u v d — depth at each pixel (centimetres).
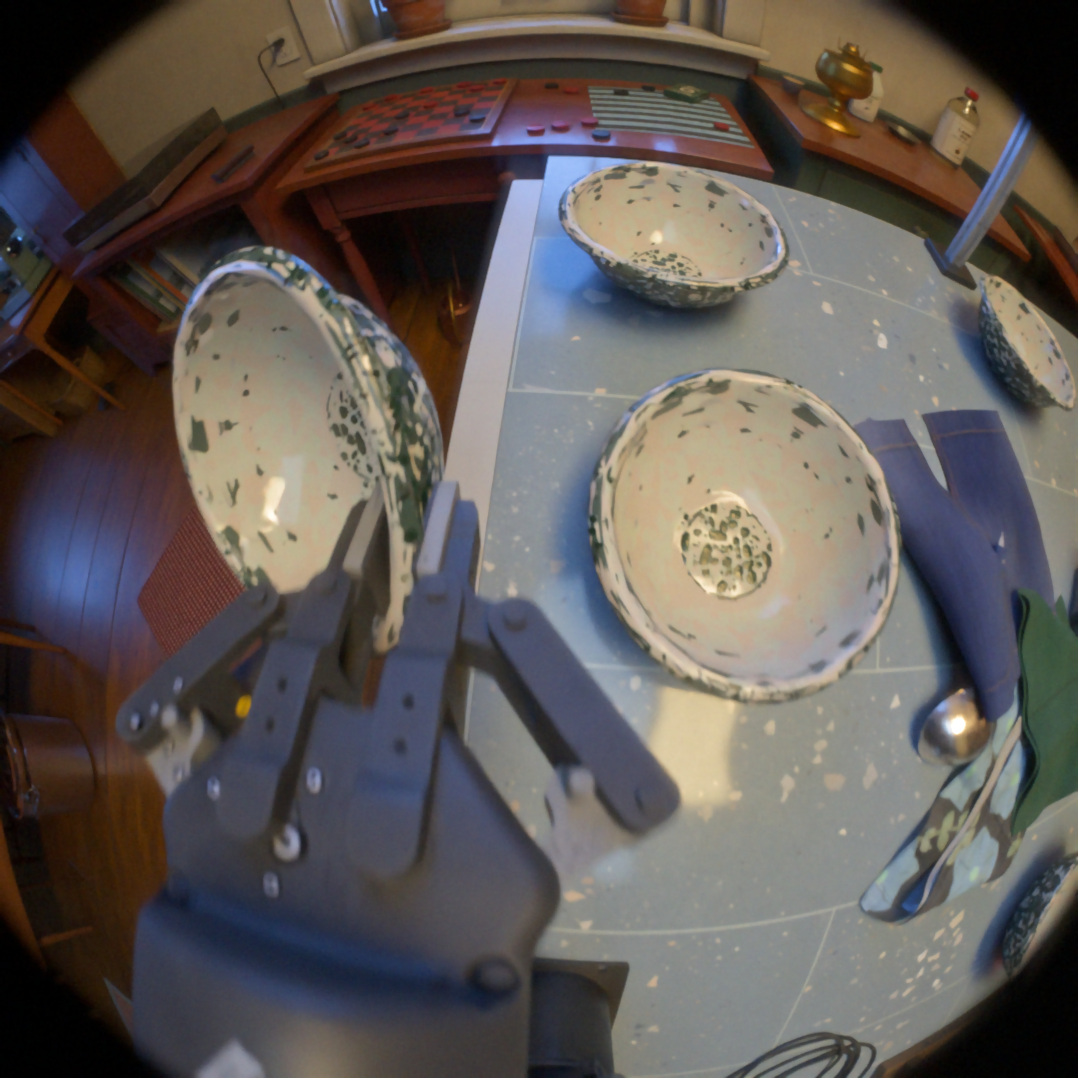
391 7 43.0
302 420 20.3
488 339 29.8
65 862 87.7
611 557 18.6
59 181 42.5
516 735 22.7
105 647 114.1
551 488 26.2
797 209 32.5
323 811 6.9
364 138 58.9
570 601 24.4
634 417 20.2
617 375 27.9
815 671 16.6
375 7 47.1
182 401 15.9
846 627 18.3
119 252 62.1
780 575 23.6
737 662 20.0
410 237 111.4
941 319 28.0
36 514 138.1
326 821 6.8
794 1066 12.2
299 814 6.8
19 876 79.4
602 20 49.5
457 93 62.5
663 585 23.3
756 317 28.6
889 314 28.3
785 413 21.3
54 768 80.9
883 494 18.3
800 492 23.2
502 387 28.6
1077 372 25.5
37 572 128.2
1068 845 11.9
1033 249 52.9
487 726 23.0
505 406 27.9
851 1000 14.0
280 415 19.9
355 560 11.3
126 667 111.4
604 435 26.8
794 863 18.9
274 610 10.0
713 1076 13.4
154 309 91.8
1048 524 21.8
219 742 8.8
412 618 10.0
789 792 20.3
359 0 43.1
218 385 17.1
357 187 65.6
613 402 27.4
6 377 105.3
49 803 73.0
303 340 17.3
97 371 148.5
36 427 136.3
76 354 143.8
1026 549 21.4
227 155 61.2
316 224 81.9
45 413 136.3
